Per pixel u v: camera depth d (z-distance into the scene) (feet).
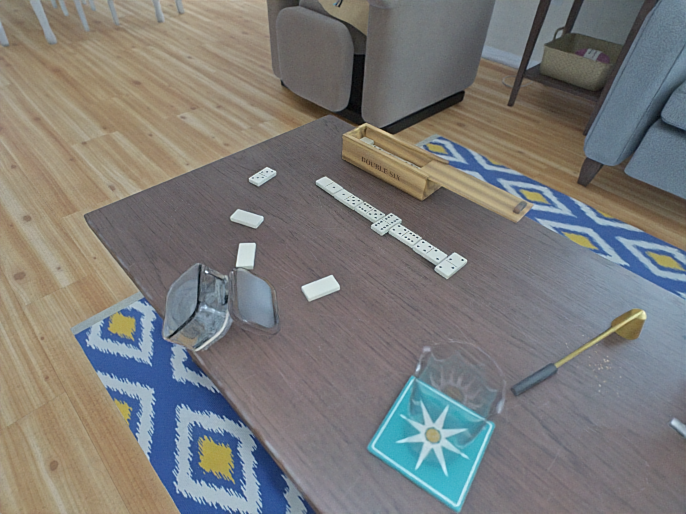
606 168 5.432
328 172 2.553
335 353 1.650
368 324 1.754
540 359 1.659
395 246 2.101
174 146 5.489
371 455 1.379
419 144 5.687
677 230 4.574
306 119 6.135
